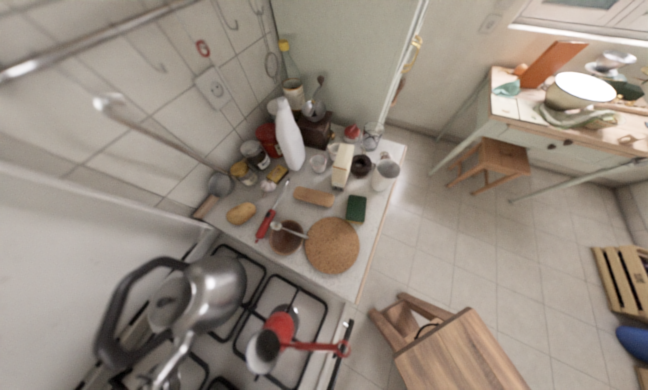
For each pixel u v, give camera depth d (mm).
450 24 1103
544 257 1251
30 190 212
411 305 954
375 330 1067
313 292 457
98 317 327
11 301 229
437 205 1467
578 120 834
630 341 980
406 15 366
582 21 926
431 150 1764
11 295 227
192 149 422
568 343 1020
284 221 488
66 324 289
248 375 382
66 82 230
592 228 1346
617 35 914
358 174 563
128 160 319
